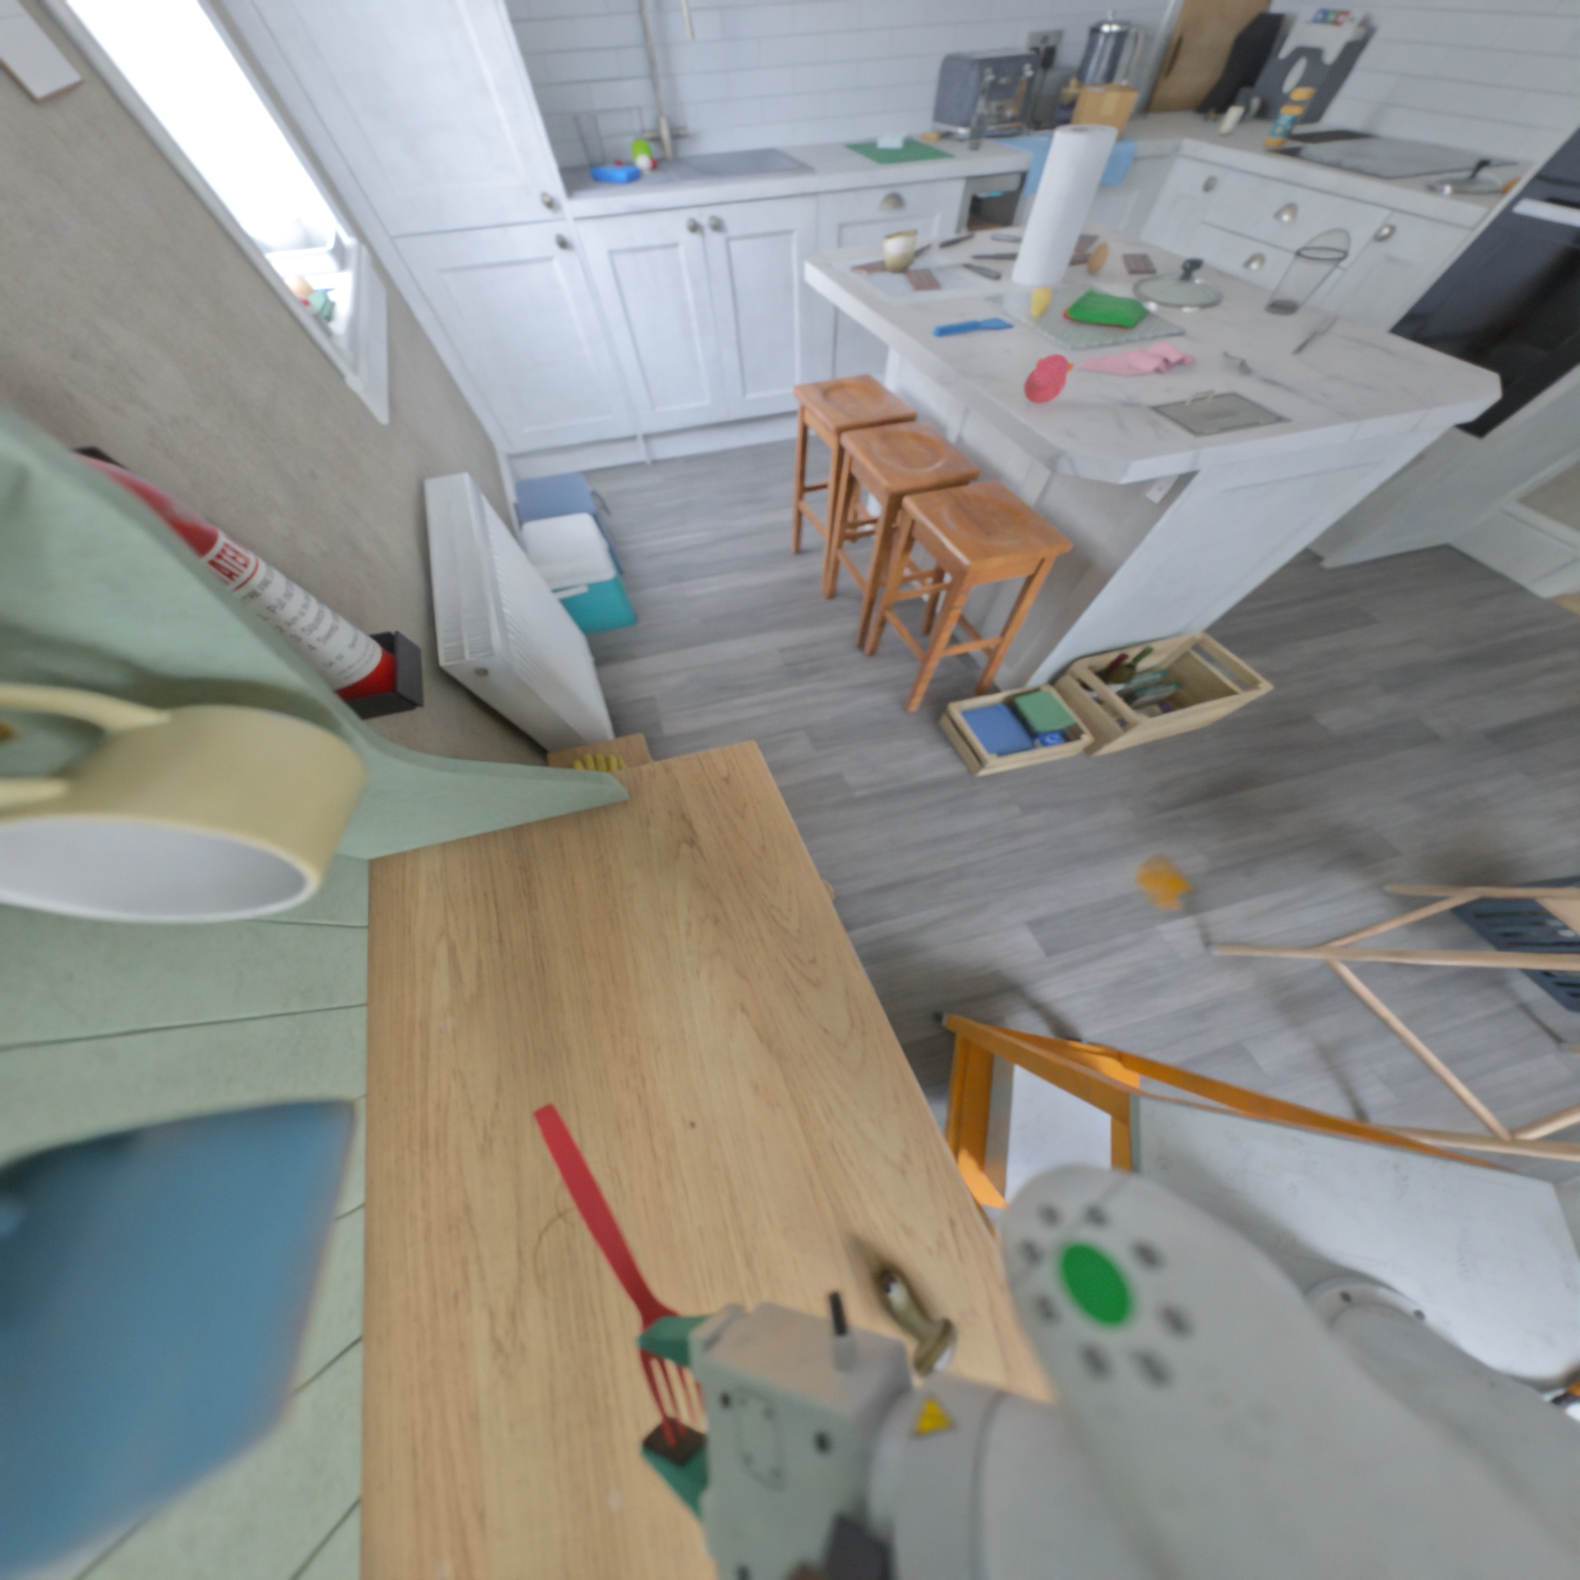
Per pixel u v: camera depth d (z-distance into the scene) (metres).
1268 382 0.856
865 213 1.777
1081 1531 0.130
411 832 0.448
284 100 1.294
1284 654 1.703
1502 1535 0.086
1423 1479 0.092
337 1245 0.321
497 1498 0.281
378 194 1.470
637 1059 0.389
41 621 0.189
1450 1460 0.094
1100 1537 0.128
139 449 0.460
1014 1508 0.138
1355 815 1.396
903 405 1.364
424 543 1.001
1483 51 1.522
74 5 0.961
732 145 1.851
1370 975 1.187
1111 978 1.198
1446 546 1.965
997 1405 0.165
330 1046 0.370
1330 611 1.801
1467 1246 0.401
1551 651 1.680
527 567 1.242
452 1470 0.286
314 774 0.201
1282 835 1.372
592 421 2.181
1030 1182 0.167
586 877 0.466
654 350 2.003
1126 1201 0.147
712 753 0.533
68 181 0.509
